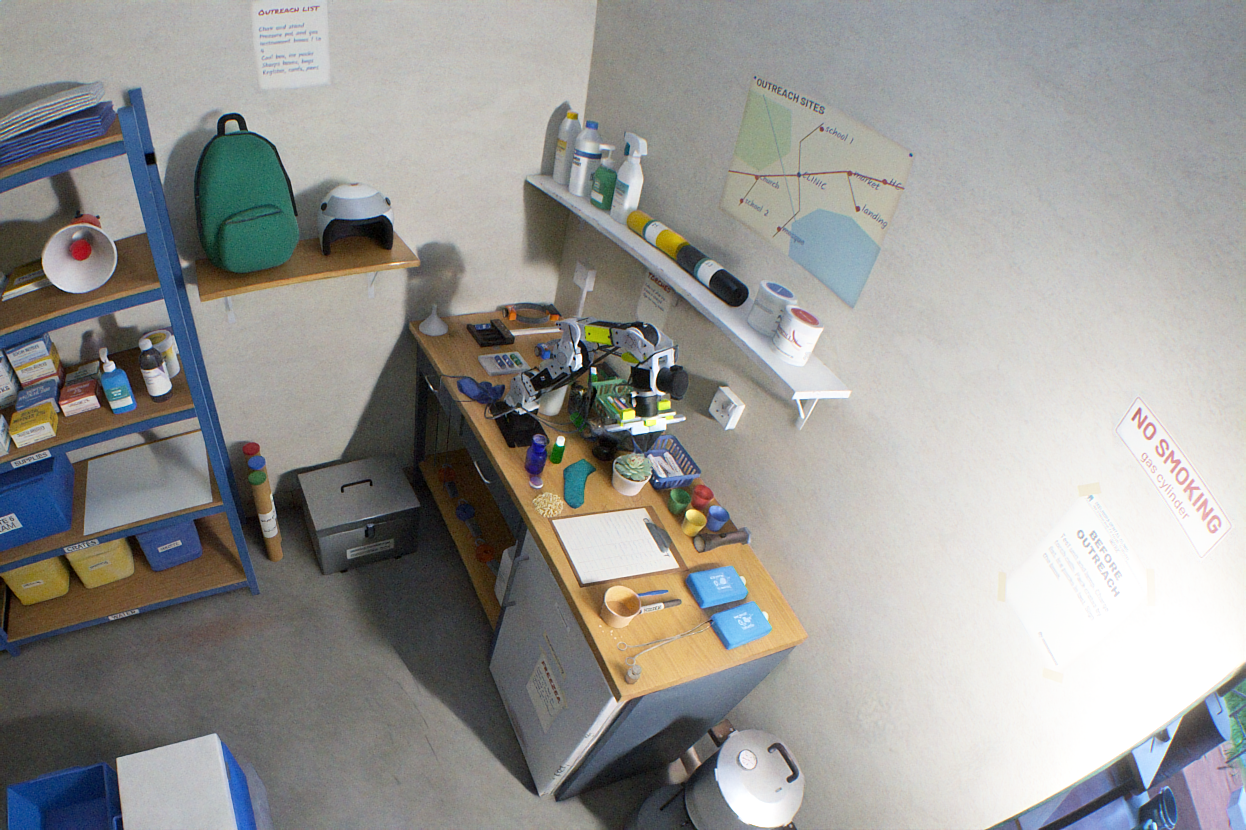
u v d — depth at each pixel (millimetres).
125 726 2218
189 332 1842
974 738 859
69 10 868
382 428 2496
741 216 1085
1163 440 314
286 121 1349
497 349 1938
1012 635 737
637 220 1306
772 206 980
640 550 1461
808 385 990
